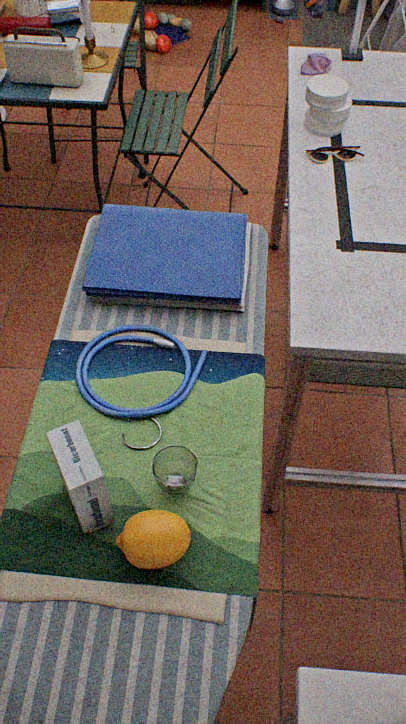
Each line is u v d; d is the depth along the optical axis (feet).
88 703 2.518
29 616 2.717
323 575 5.735
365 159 5.198
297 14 12.118
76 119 9.975
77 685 2.557
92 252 3.831
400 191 4.958
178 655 2.629
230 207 8.388
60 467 2.620
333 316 4.184
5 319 7.507
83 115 10.036
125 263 3.779
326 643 5.387
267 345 7.304
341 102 5.159
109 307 3.768
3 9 7.104
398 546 5.899
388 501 6.168
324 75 5.260
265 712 5.069
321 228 4.692
